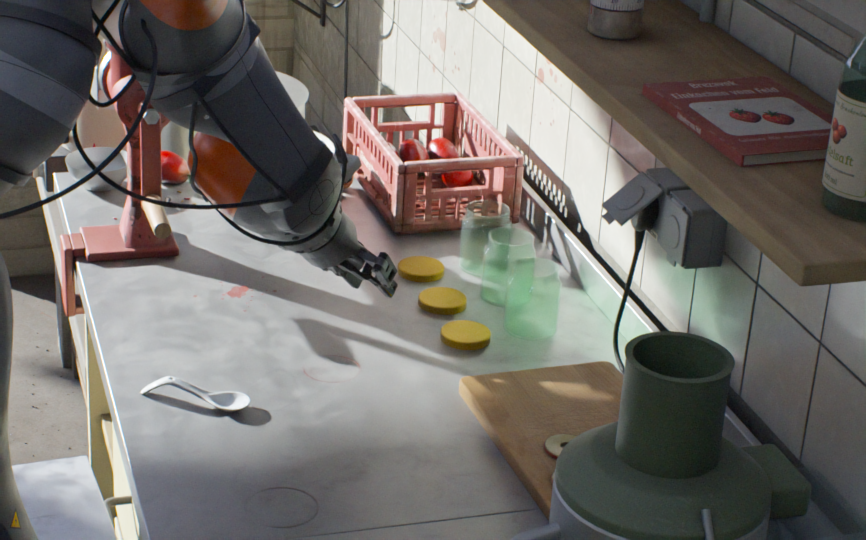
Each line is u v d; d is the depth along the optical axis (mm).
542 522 1860
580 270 2413
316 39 4025
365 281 2393
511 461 1954
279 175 1856
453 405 2085
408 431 2022
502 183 2550
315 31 4029
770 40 1901
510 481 1933
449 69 3046
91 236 2445
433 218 2576
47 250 4346
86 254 2397
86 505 1960
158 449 1953
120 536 2302
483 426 2034
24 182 1679
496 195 2649
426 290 2352
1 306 1611
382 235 2542
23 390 3826
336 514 1852
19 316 4154
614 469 1514
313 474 1923
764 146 1613
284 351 2188
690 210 2022
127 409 2032
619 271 2373
